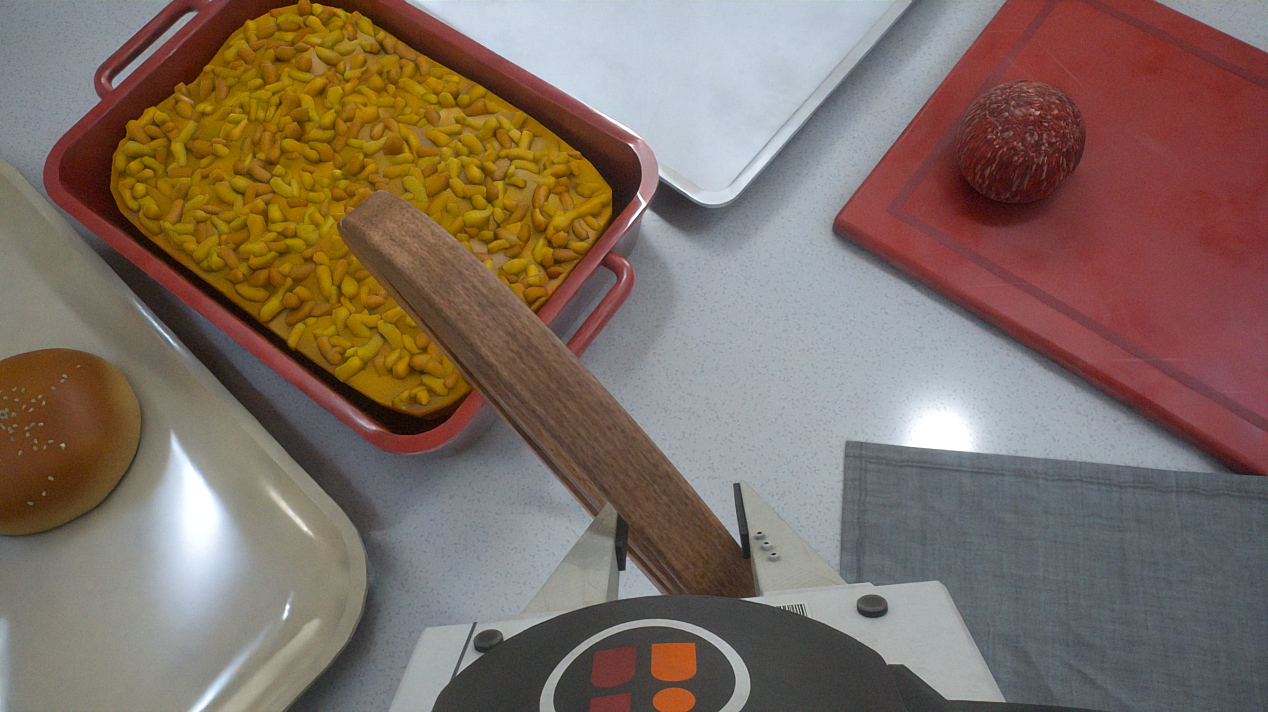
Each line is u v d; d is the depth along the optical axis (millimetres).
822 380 522
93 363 529
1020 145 499
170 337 535
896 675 131
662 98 603
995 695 161
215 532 506
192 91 574
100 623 491
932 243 536
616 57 618
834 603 193
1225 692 445
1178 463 492
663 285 552
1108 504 484
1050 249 530
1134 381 496
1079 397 509
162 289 573
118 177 553
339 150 533
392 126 541
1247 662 450
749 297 546
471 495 510
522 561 494
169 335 535
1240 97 561
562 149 541
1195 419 486
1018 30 591
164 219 537
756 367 528
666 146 588
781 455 507
